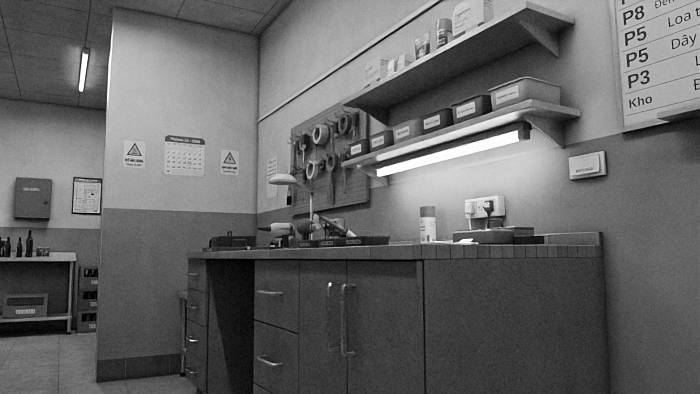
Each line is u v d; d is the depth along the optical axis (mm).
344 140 2862
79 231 6145
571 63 1618
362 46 2788
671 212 1326
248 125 4191
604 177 1500
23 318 5410
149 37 3865
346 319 1416
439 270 1180
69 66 4940
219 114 4079
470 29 1850
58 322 5939
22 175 5903
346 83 2927
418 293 1143
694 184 1279
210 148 4017
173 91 3916
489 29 1650
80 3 3707
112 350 3532
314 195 3165
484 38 1719
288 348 1753
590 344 1420
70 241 6086
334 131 2898
